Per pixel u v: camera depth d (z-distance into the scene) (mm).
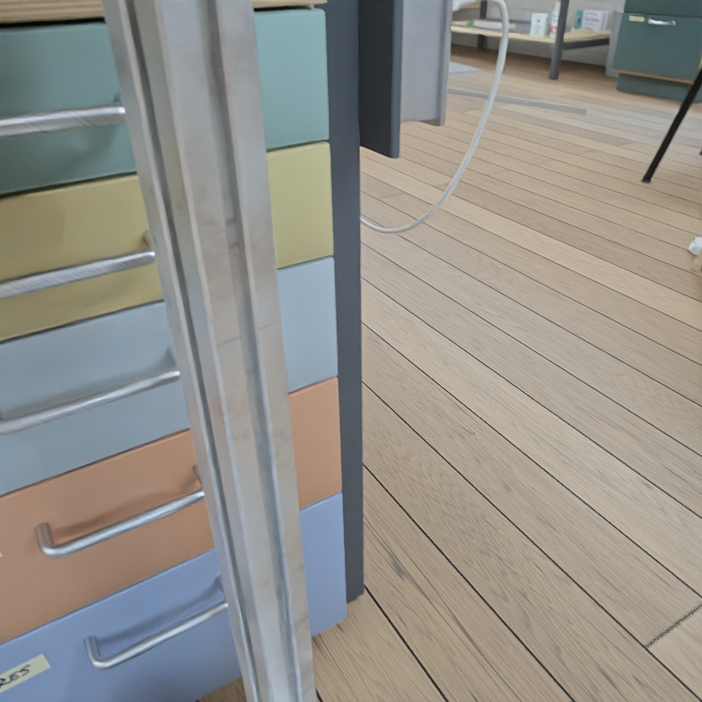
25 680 471
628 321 1312
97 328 370
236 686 672
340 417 583
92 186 332
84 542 400
